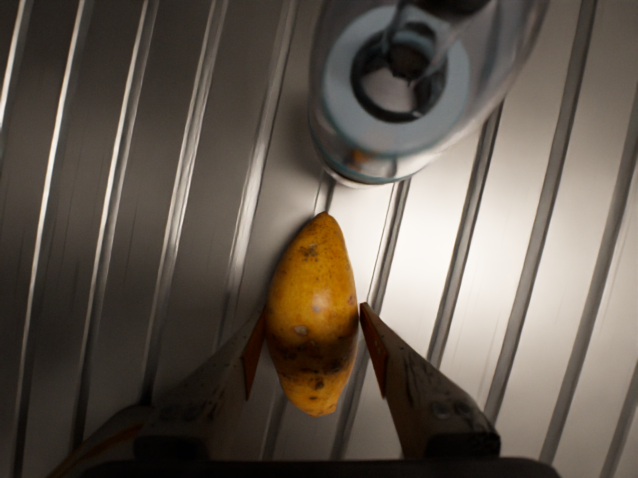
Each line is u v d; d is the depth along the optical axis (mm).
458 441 60
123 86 160
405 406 74
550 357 156
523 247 154
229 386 79
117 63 160
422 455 62
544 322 155
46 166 165
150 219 164
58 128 165
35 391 173
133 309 167
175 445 61
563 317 154
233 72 157
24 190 167
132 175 163
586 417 156
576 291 153
